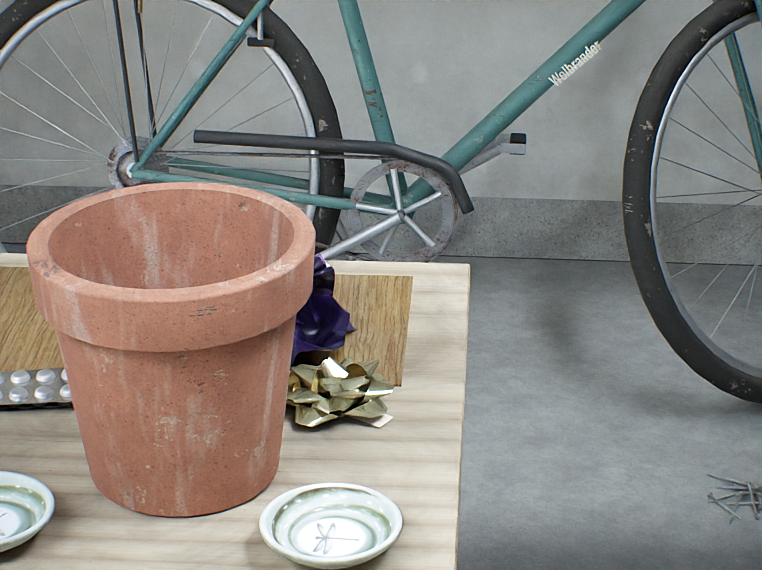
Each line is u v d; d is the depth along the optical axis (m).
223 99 3.348
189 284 1.354
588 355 3.078
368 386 1.421
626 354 3.080
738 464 2.754
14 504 1.271
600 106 3.293
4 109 3.391
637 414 2.896
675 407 2.915
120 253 1.331
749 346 3.103
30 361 1.480
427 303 1.578
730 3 2.774
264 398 1.255
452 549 1.237
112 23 3.302
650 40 3.233
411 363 1.479
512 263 3.411
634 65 3.255
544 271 3.379
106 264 1.325
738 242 3.383
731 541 2.564
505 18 3.238
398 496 1.298
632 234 2.709
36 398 1.408
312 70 2.884
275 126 3.362
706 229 3.378
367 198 2.971
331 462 1.341
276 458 1.309
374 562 1.223
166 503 1.264
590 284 3.327
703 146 3.309
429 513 1.278
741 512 2.632
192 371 1.206
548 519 2.623
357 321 1.543
